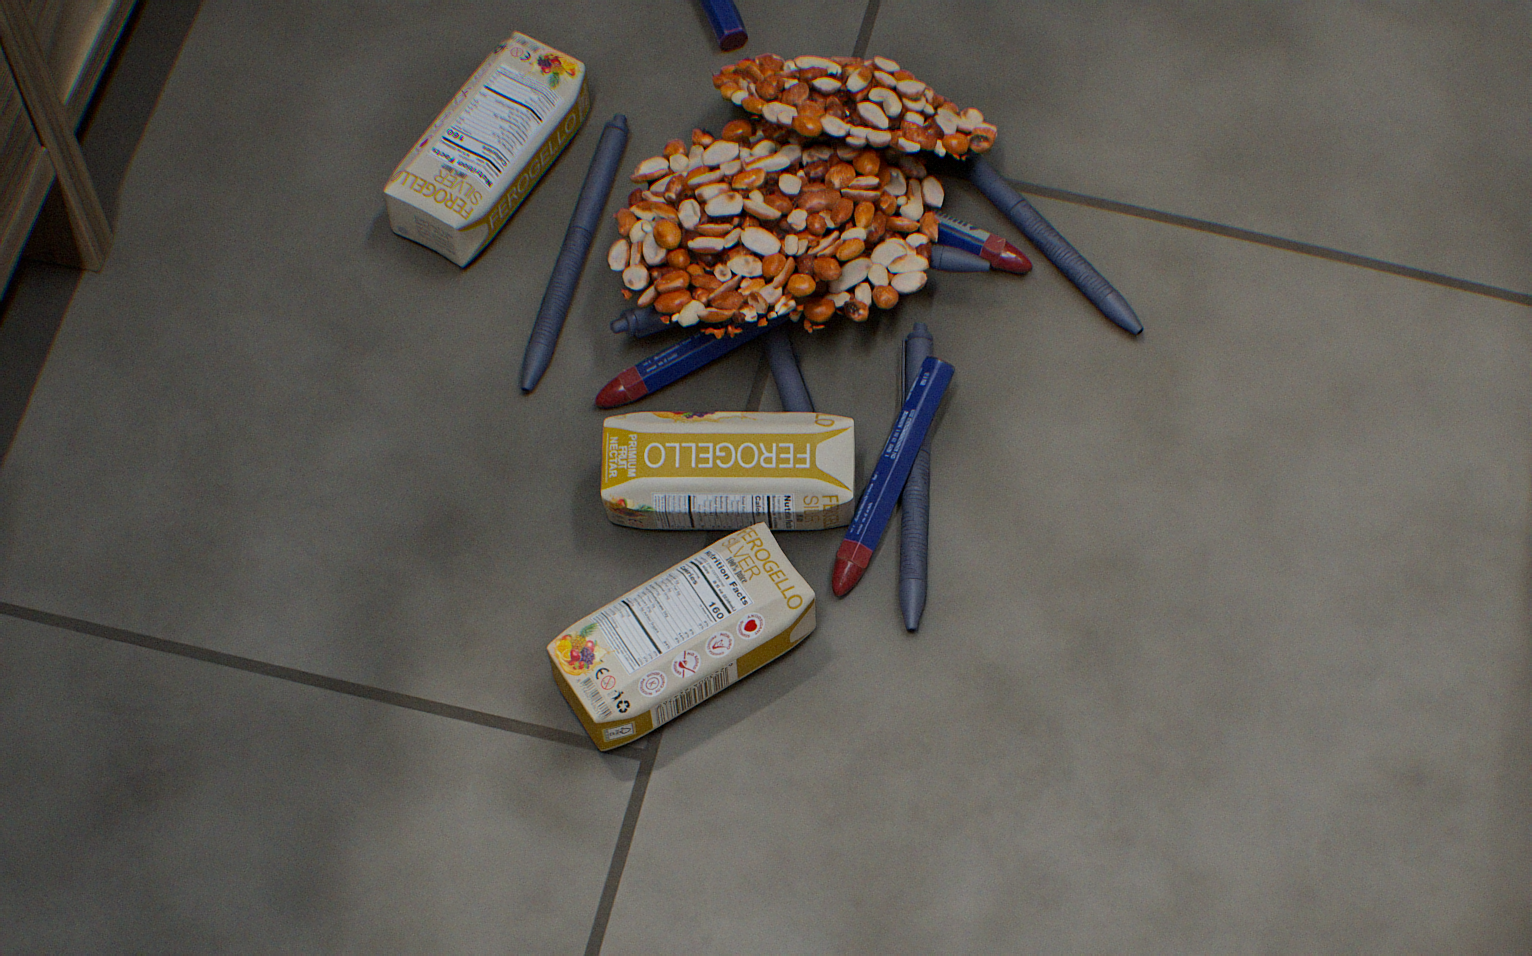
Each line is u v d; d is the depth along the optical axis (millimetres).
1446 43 1272
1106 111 1254
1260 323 1210
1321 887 1109
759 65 1226
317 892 1107
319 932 1100
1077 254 1209
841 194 1169
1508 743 1133
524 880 1109
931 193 1202
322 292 1216
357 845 1115
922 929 1102
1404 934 1101
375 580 1160
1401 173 1243
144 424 1190
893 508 1162
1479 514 1175
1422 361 1204
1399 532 1171
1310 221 1232
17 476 1180
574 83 1215
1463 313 1214
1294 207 1234
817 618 1154
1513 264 1224
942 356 1203
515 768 1128
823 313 1164
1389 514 1174
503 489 1177
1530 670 1146
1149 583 1161
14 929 1100
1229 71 1264
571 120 1225
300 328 1208
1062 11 1277
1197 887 1109
